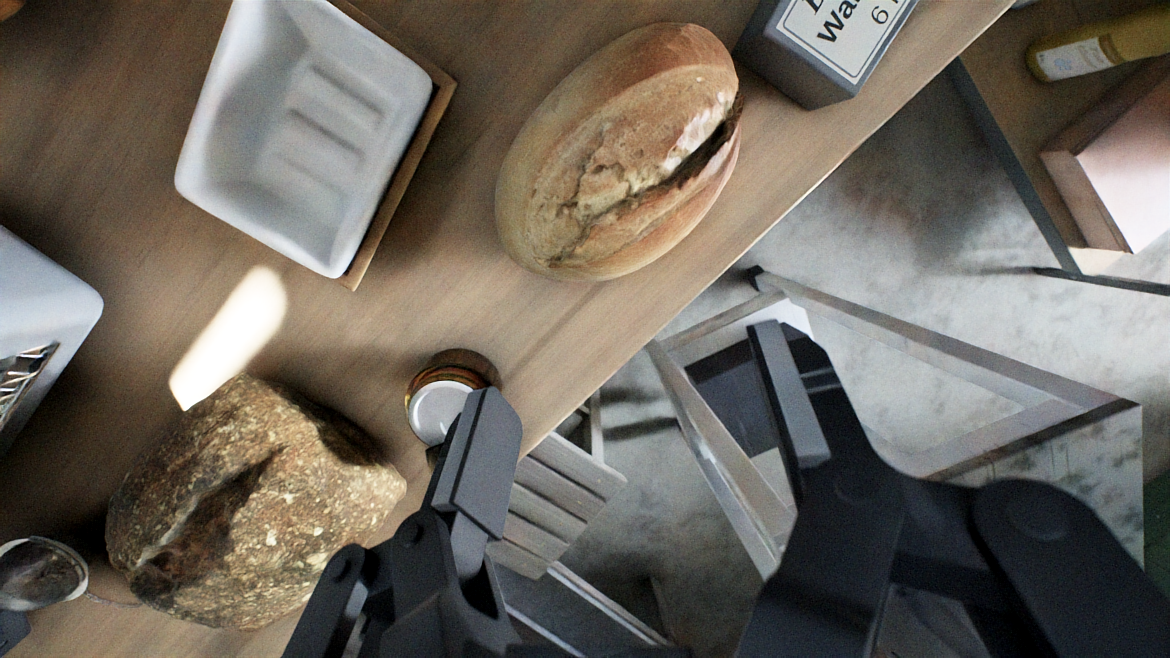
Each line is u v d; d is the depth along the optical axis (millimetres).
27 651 365
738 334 1011
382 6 229
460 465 107
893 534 60
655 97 181
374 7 229
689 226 214
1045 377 494
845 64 213
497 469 119
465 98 245
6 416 245
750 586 1577
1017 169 1027
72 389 291
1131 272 1243
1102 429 429
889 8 206
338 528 264
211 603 246
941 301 1244
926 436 1396
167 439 244
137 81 235
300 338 287
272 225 223
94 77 233
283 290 276
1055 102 970
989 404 1368
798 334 928
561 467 837
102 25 226
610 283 285
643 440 1349
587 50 240
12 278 223
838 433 78
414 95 201
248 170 229
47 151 244
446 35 235
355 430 298
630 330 296
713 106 190
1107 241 1036
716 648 1677
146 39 229
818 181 270
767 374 88
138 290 271
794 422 78
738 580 1564
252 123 217
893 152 1102
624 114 181
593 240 201
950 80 1054
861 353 1286
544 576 1122
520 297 285
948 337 619
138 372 289
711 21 239
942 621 446
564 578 1127
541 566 917
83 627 359
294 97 221
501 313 288
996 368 535
